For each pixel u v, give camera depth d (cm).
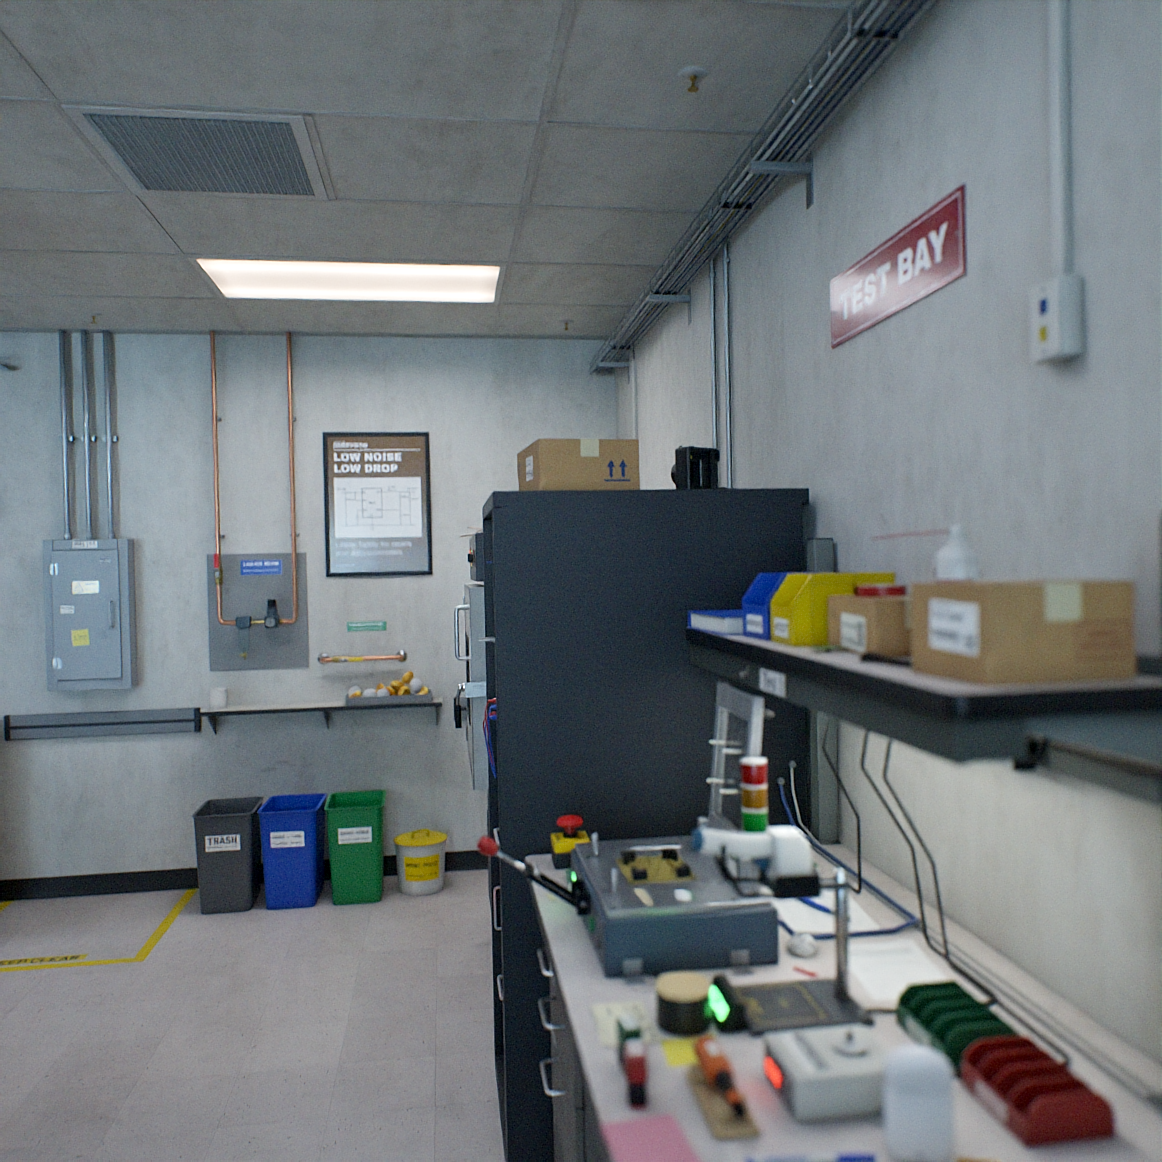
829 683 146.6
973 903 176.3
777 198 268.4
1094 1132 113.1
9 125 258.4
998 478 165.3
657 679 238.1
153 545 486.1
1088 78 140.4
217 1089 299.6
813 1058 122.2
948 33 178.0
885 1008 145.4
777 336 270.9
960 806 180.0
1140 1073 127.5
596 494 235.3
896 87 198.3
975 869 175.4
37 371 477.3
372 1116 283.1
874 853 216.8
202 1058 318.9
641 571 237.2
